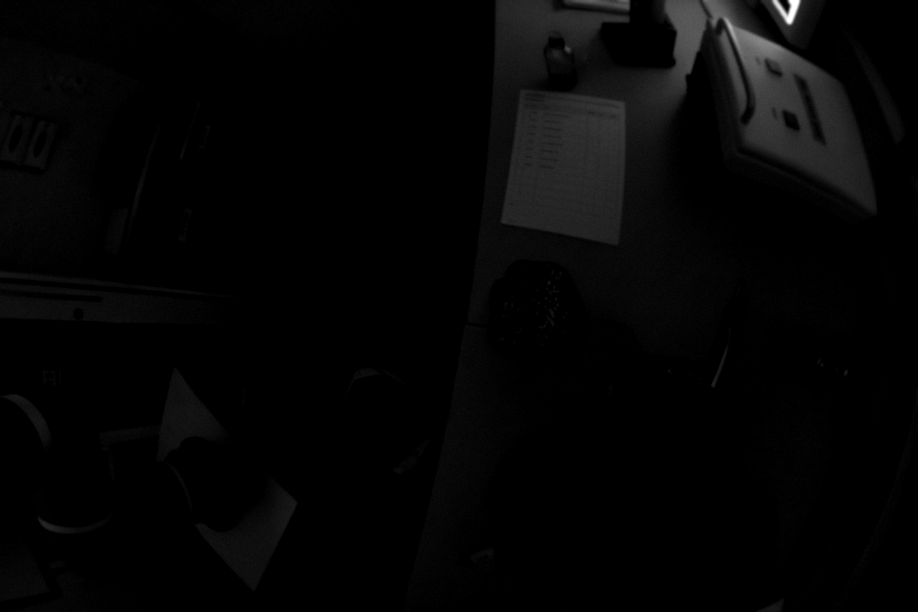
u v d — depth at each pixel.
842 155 0.099
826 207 0.146
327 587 1.646
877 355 0.118
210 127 1.441
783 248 0.250
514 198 0.420
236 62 1.211
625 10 0.315
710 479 0.089
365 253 1.574
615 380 0.318
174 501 0.508
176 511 0.504
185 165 1.444
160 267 1.686
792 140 0.138
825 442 0.194
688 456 0.114
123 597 0.957
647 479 0.110
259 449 0.606
